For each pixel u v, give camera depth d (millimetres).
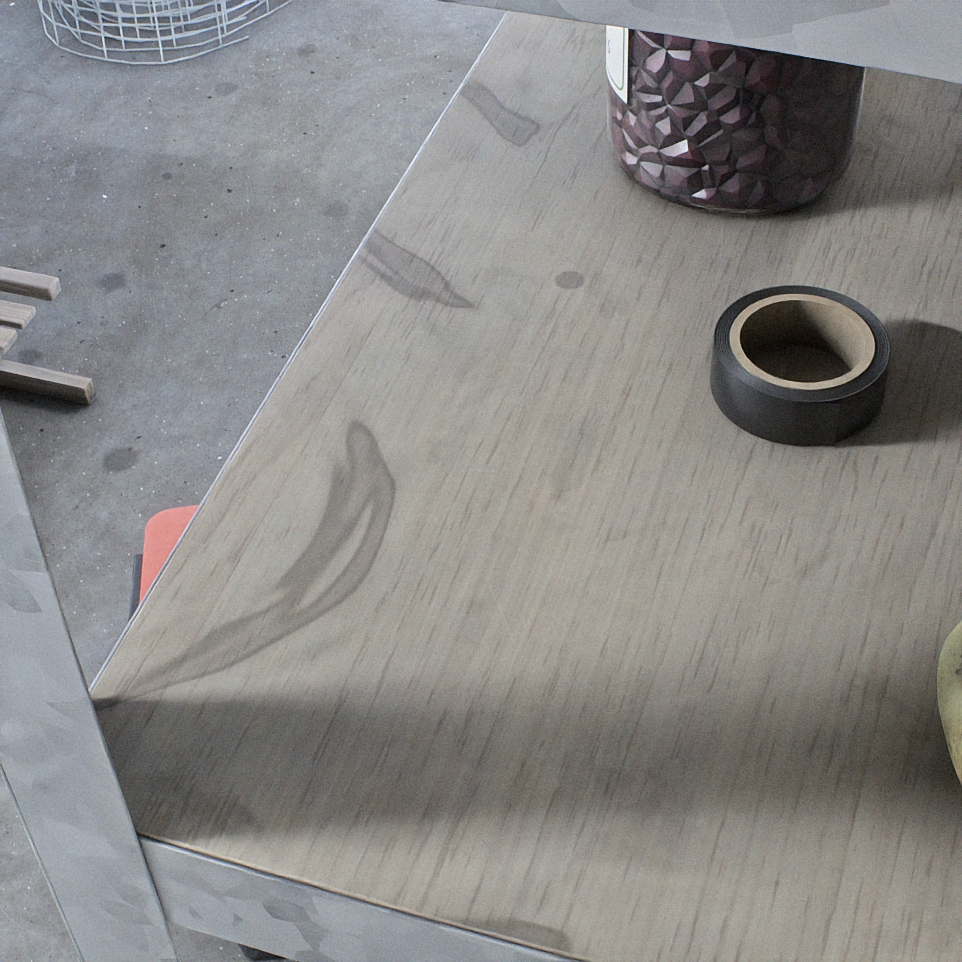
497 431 536
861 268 586
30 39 3299
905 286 579
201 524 512
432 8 3315
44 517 2405
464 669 472
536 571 496
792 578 491
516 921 417
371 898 423
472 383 551
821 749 450
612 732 456
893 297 575
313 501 518
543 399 545
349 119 3057
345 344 566
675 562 497
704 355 557
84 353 2643
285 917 441
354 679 471
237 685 470
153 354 2636
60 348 2653
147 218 2876
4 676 400
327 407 546
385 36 3248
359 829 437
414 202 618
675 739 454
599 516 510
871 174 623
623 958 409
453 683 469
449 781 447
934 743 450
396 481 522
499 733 457
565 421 538
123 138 3044
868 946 409
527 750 453
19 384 2580
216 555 504
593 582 492
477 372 555
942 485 514
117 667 476
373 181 2925
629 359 557
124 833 435
